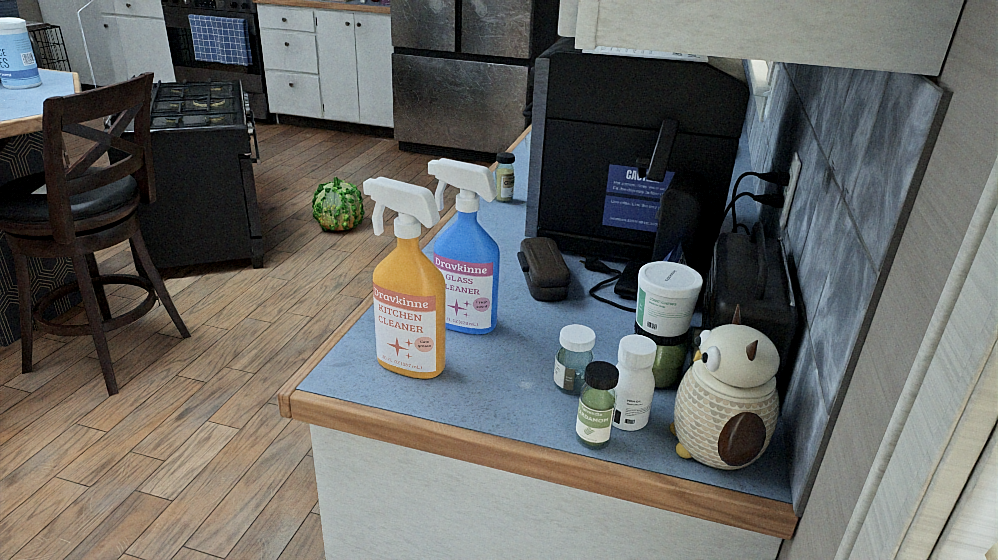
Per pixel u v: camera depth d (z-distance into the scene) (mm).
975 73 486
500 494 899
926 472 406
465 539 959
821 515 671
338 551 1057
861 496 504
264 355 2515
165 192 2805
